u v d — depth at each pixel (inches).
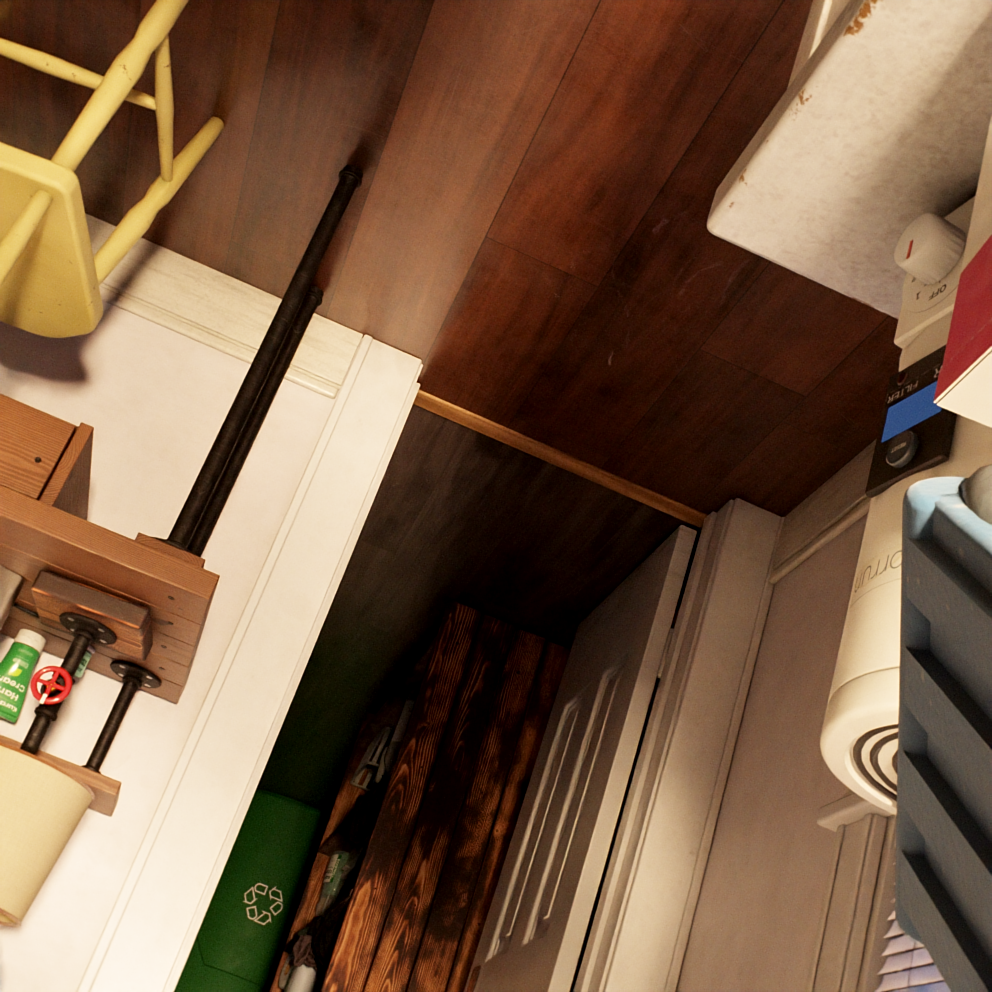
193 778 85.08
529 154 79.81
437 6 72.66
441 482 115.27
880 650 19.78
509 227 85.69
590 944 91.19
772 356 88.49
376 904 120.74
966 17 21.05
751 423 95.23
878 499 21.93
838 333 84.74
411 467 114.67
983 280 16.51
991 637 2.12
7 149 65.05
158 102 75.48
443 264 90.75
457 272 91.01
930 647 2.48
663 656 103.22
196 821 84.15
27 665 82.12
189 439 94.21
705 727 95.61
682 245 82.35
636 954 88.25
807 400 91.21
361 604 141.66
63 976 79.48
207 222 94.69
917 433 21.50
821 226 25.63
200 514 73.96
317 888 158.24
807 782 81.90
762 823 85.77
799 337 86.15
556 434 103.82
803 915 75.35
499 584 128.12
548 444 105.32
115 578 71.25
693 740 95.00
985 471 2.42
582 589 123.90
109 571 70.68
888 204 24.68
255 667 88.78
